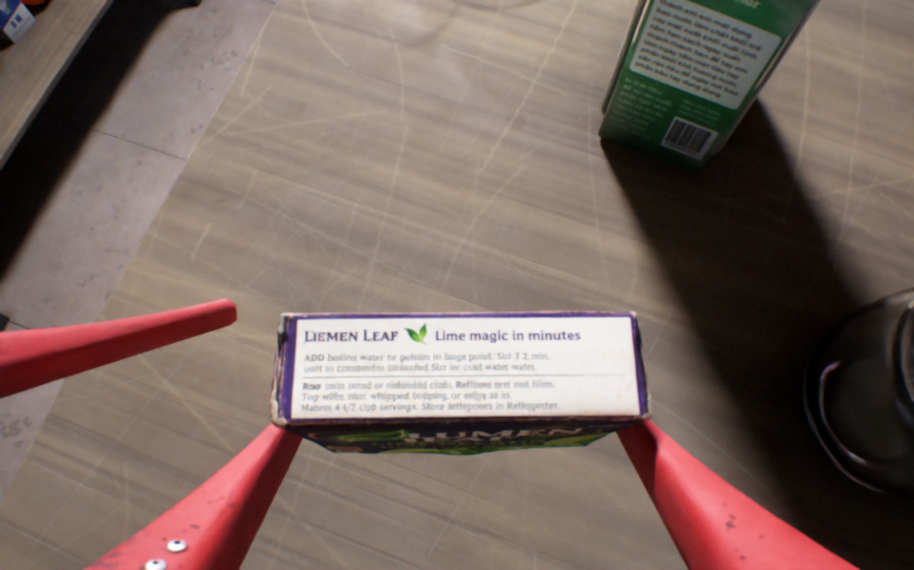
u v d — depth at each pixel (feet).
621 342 0.518
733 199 1.016
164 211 1.012
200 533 0.400
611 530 0.864
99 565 0.364
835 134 1.054
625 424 0.523
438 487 0.881
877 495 0.875
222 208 1.013
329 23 1.124
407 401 0.505
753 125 1.058
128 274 0.979
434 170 1.034
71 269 4.460
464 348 0.517
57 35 4.129
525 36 1.114
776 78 1.088
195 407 0.916
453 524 0.866
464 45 1.109
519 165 1.036
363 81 1.087
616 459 0.892
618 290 0.969
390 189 1.024
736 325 0.952
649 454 0.520
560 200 1.017
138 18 5.137
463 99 1.075
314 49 1.107
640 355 0.522
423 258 0.986
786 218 1.006
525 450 0.896
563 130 1.056
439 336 0.520
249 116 1.065
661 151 1.011
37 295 4.401
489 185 1.025
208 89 4.915
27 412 4.150
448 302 0.964
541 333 0.521
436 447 0.656
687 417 0.910
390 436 0.548
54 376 0.553
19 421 4.131
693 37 0.794
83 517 0.869
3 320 4.290
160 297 0.968
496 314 0.525
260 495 0.492
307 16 1.129
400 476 0.886
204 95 4.899
